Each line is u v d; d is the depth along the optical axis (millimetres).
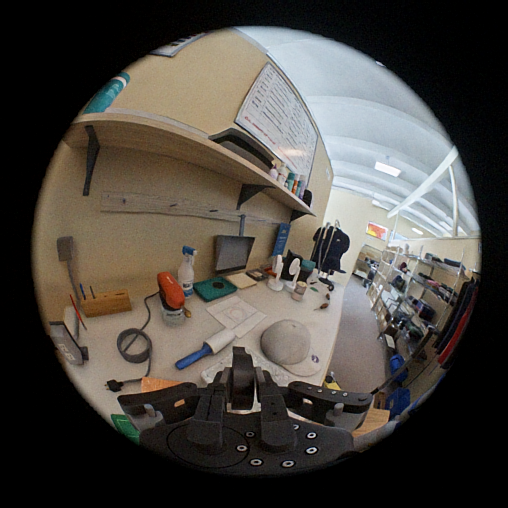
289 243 1658
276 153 862
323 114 1663
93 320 208
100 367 99
